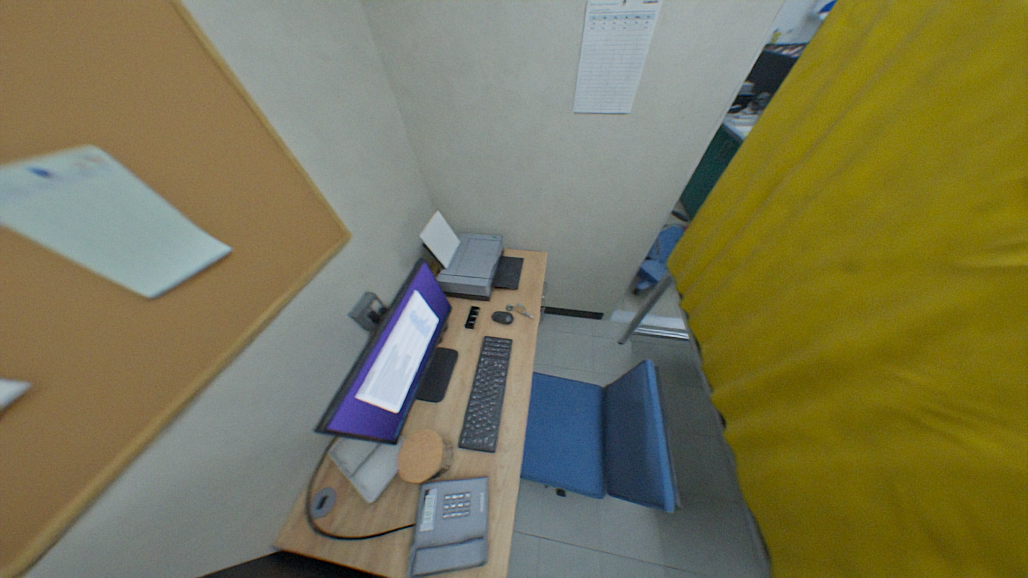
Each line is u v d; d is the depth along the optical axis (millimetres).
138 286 395
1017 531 272
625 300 2105
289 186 606
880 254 411
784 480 514
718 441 1418
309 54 631
